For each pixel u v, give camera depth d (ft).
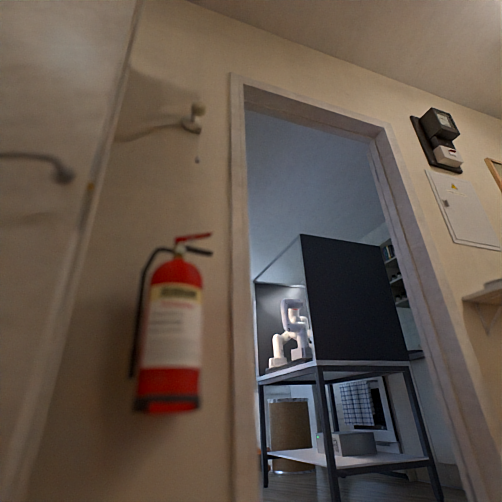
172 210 3.665
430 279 4.756
